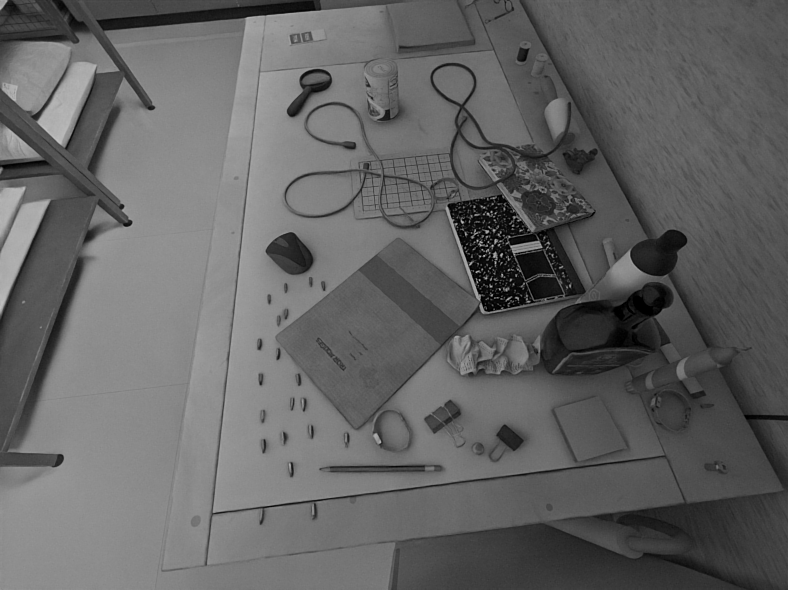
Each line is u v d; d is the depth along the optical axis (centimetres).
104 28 258.6
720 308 55.1
